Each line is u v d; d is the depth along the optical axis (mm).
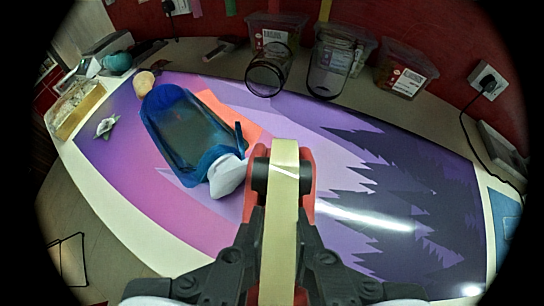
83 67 360
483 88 218
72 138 234
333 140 250
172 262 148
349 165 227
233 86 314
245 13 386
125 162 212
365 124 273
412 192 204
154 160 218
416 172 223
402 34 288
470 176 218
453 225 168
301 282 61
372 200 199
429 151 248
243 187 205
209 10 393
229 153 186
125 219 166
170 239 163
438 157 241
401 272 143
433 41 256
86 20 445
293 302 64
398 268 147
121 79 360
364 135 259
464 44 208
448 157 242
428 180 215
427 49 281
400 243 165
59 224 669
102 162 207
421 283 129
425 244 159
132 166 209
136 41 548
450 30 208
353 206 195
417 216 183
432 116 311
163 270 140
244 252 63
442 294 112
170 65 378
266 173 115
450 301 102
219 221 180
